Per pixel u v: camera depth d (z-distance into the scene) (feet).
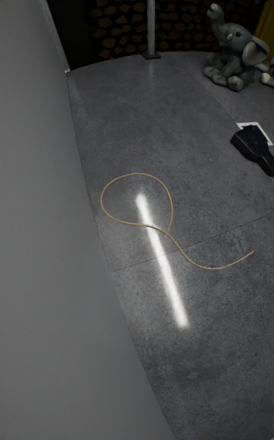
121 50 3.883
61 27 3.127
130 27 3.097
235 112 1.233
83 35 3.777
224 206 1.032
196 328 0.872
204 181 1.076
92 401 0.246
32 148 0.410
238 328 0.852
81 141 1.193
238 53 0.930
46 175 0.478
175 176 1.090
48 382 0.179
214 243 0.982
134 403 0.434
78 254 0.567
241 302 0.890
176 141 1.157
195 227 1.009
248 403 0.682
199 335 0.860
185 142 1.153
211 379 0.777
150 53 1.443
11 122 0.305
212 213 1.024
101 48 3.748
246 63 0.962
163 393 0.772
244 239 0.978
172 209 1.029
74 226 0.620
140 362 0.816
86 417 0.194
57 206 0.508
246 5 1.849
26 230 0.303
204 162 1.110
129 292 0.939
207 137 1.162
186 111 1.234
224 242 0.980
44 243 0.362
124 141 1.172
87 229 0.798
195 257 0.969
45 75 0.641
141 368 0.775
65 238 0.498
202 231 1.002
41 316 0.253
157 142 1.160
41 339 0.223
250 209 1.020
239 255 0.957
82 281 0.516
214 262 0.956
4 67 0.252
